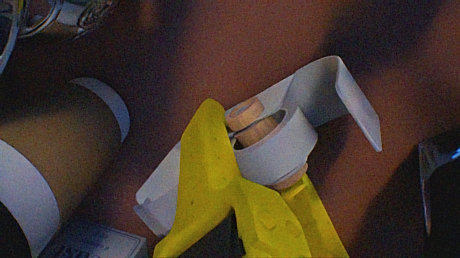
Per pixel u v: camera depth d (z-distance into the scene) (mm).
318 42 170
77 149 177
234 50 185
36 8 136
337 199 208
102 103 202
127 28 198
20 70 236
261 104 158
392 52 162
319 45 170
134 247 269
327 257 134
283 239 100
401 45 160
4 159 149
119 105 214
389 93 171
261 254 95
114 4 160
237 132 161
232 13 176
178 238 121
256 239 93
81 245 269
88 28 161
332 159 196
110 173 256
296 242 103
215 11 178
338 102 177
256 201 104
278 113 172
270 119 157
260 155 149
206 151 132
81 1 146
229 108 201
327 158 197
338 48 168
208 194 118
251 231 96
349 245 220
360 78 172
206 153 132
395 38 159
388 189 195
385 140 182
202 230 117
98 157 190
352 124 184
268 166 150
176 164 204
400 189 192
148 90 213
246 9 173
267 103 163
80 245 269
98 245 269
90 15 153
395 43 160
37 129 166
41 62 228
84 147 181
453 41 153
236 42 182
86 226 284
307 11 165
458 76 158
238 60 186
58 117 177
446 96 164
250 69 187
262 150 148
